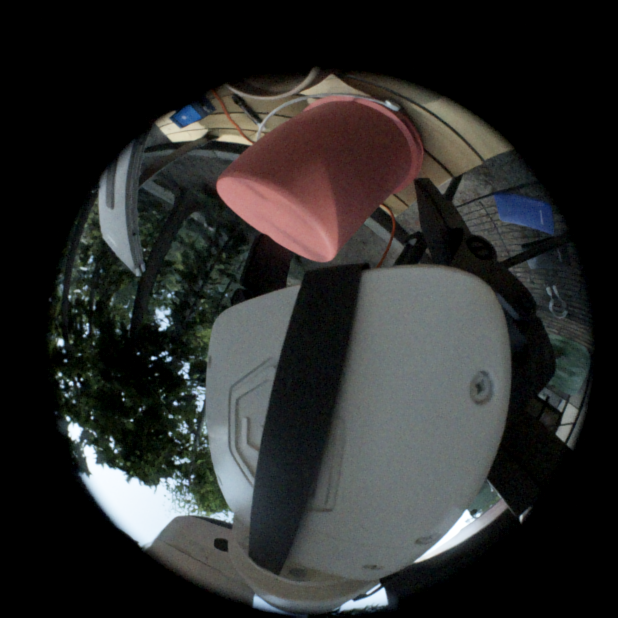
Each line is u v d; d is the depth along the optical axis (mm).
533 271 219
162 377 2763
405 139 59
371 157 70
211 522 58
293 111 64
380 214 711
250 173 61
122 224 78
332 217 96
